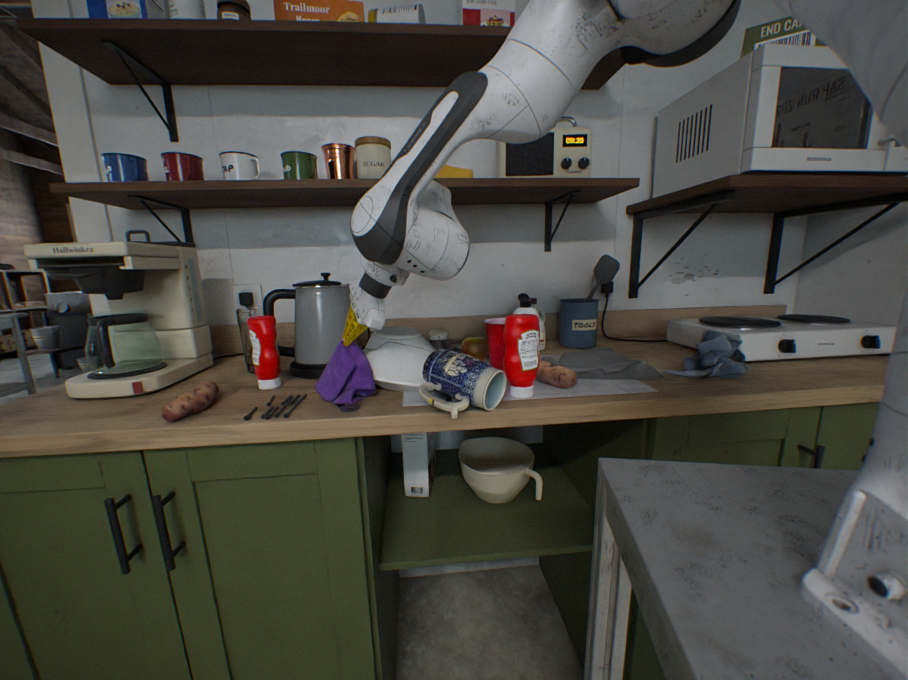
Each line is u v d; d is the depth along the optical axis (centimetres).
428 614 123.2
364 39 83.7
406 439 99.5
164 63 90.2
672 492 38.7
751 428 72.0
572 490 103.7
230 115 103.6
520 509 96.2
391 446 127.6
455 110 41.8
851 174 86.6
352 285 69.5
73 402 72.9
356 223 47.0
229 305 113.6
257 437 61.1
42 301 596.7
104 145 102.1
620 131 114.3
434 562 80.5
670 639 24.8
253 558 68.4
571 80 42.7
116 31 77.5
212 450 62.9
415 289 117.9
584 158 98.0
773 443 74.1
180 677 71.1
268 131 105.3
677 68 112.1
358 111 106.5
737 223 123.5
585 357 90.4
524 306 90.9
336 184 86.8
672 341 110.0
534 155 99.1
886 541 22.9
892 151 83.2
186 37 80.6
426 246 49.4
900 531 22.1
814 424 73.2
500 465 111.0
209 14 98.4
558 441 117.1
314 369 85.7
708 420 70.7
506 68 41.9
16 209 597.0
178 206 102.4
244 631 71.3
